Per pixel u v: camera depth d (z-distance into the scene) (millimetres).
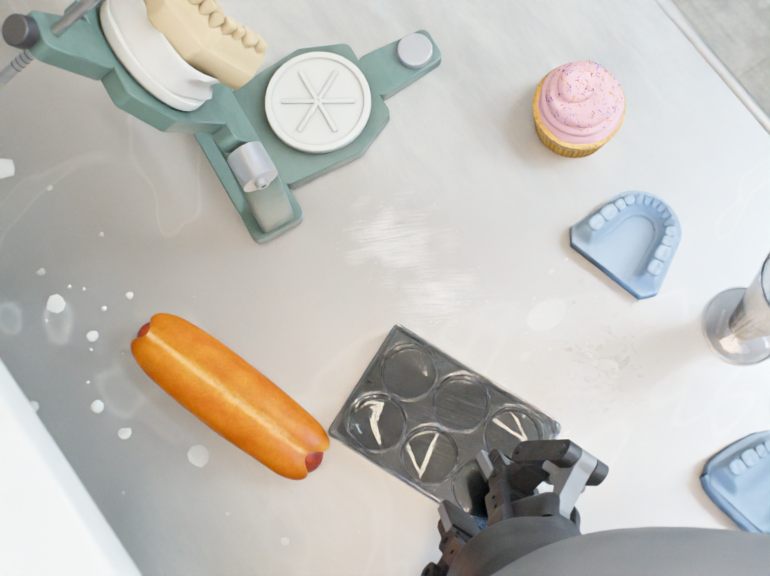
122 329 797
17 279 807
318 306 797
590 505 763
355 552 761
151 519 769
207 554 763
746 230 801
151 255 808
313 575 758
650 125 819
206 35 591
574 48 833
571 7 840
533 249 802
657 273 764
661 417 774
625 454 770
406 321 793
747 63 1781
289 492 770
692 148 814
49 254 810
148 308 800
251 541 764
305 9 845
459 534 624
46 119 832
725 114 819
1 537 256
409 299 796
